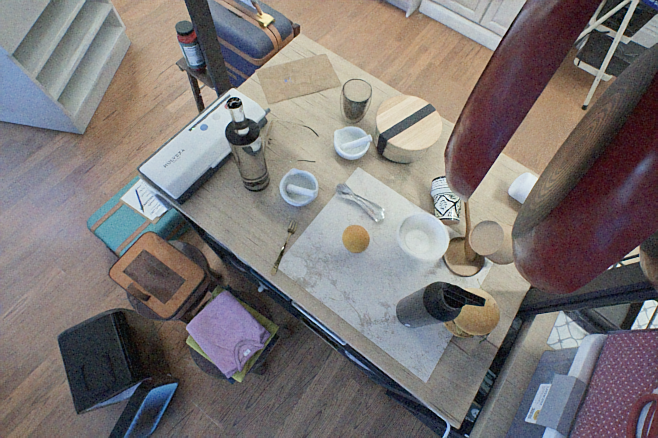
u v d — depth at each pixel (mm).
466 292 526
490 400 750
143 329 1400
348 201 895
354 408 1503
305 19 2426
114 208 1580
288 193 878
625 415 498
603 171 287
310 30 2387
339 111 1009
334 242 849
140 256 1010
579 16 247
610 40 2017
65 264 1677
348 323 778
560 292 344
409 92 2217
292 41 1108
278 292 1190
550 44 255
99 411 1448
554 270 333
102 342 1221
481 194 926
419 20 2484
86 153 1920
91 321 1246
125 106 2057
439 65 2323
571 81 2330
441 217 839
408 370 747
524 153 2079
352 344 761
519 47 271
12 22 1412
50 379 1484
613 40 2019
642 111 276
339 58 1091
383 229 870
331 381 1539
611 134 296
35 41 1644
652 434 425
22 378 1480
